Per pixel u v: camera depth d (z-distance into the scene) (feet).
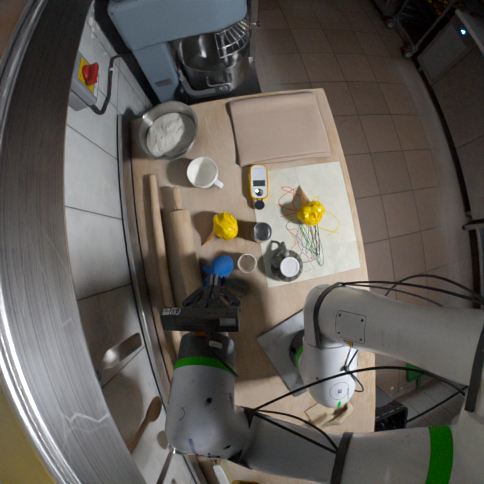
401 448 0.661
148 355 2.189
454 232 5.232
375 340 1.106
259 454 0.933
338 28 5.523
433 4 3.541
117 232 2.108
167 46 2.375
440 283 5.164
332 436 0.925
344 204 2.428
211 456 0.849
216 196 2.430
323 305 1.536
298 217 2.321
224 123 2.469
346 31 5.520
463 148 4.611
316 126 2.425
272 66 5.418
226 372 1.091
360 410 2.315
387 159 5.310
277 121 2.441
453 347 0.678
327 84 5.401
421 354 0.825
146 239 2.406
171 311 1.166
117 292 1.910
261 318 2.373
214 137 2.461
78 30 0.175
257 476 2.259
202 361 1.079
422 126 5.373
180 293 2.381
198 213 2.421
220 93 3.035
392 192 5.269
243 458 0.961
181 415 0.858
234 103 2.423
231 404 0.989
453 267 5.185
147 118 2.216
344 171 2.450
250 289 2.387
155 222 2.318
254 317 2.373
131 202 2.359
